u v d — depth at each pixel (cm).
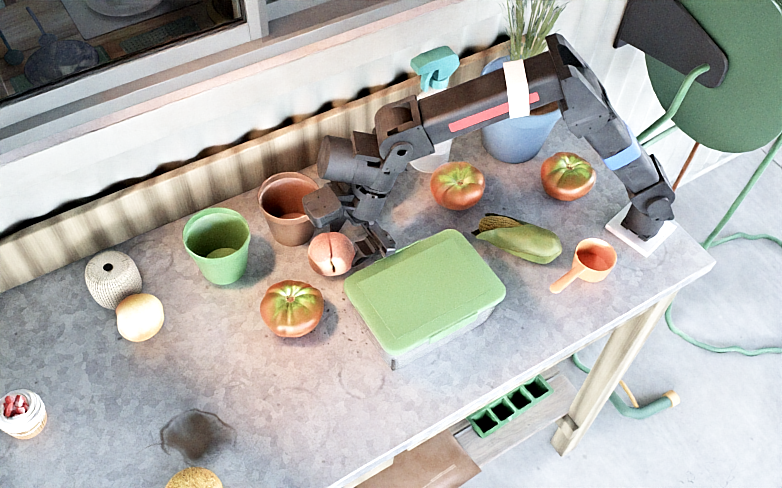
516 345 116.7
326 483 102.6
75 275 119.5
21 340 112.3
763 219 250.6
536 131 130.1
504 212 132.0
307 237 124.5
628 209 132.4
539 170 138.2
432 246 114.9
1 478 100.0
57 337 113.0
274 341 114.7
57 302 116.5
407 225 129.1
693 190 256.3
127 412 106.8
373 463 105.2
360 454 105.2
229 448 104.6
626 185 116.5
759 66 139.3
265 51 117.1
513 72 97.9
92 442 104.0
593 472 196.9
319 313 112.8
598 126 102.0
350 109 130.5
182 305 117.4
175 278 120.2
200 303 117.8
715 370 216.5
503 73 98.9
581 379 212.4
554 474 196.0
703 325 225.1
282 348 114.1
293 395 109.7
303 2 120.7
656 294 123.7
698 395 211.5
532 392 184.8
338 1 123.9
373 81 134.6
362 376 112.1
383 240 112.2
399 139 100.5
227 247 123.8
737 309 229.1
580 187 129.7
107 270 112.0
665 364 216.7
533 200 134.0
